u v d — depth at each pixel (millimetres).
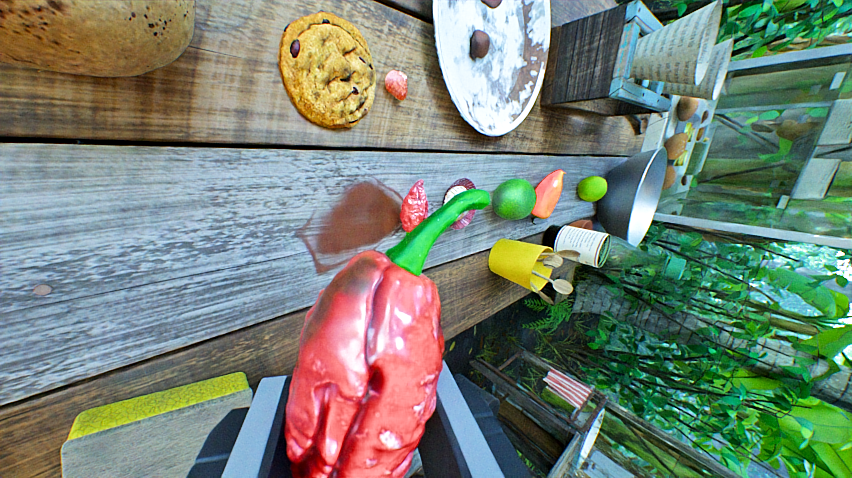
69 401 173
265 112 200
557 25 400
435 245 354
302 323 262
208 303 208
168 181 176
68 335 166
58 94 141
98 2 93
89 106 149
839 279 1634
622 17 327
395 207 297
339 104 218
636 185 597
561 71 389
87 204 157
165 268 187
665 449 2955
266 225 220
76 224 156
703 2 1790
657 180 737
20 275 148
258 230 217
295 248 239
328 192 245
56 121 143
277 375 260
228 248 207
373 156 265
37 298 154
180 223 186
